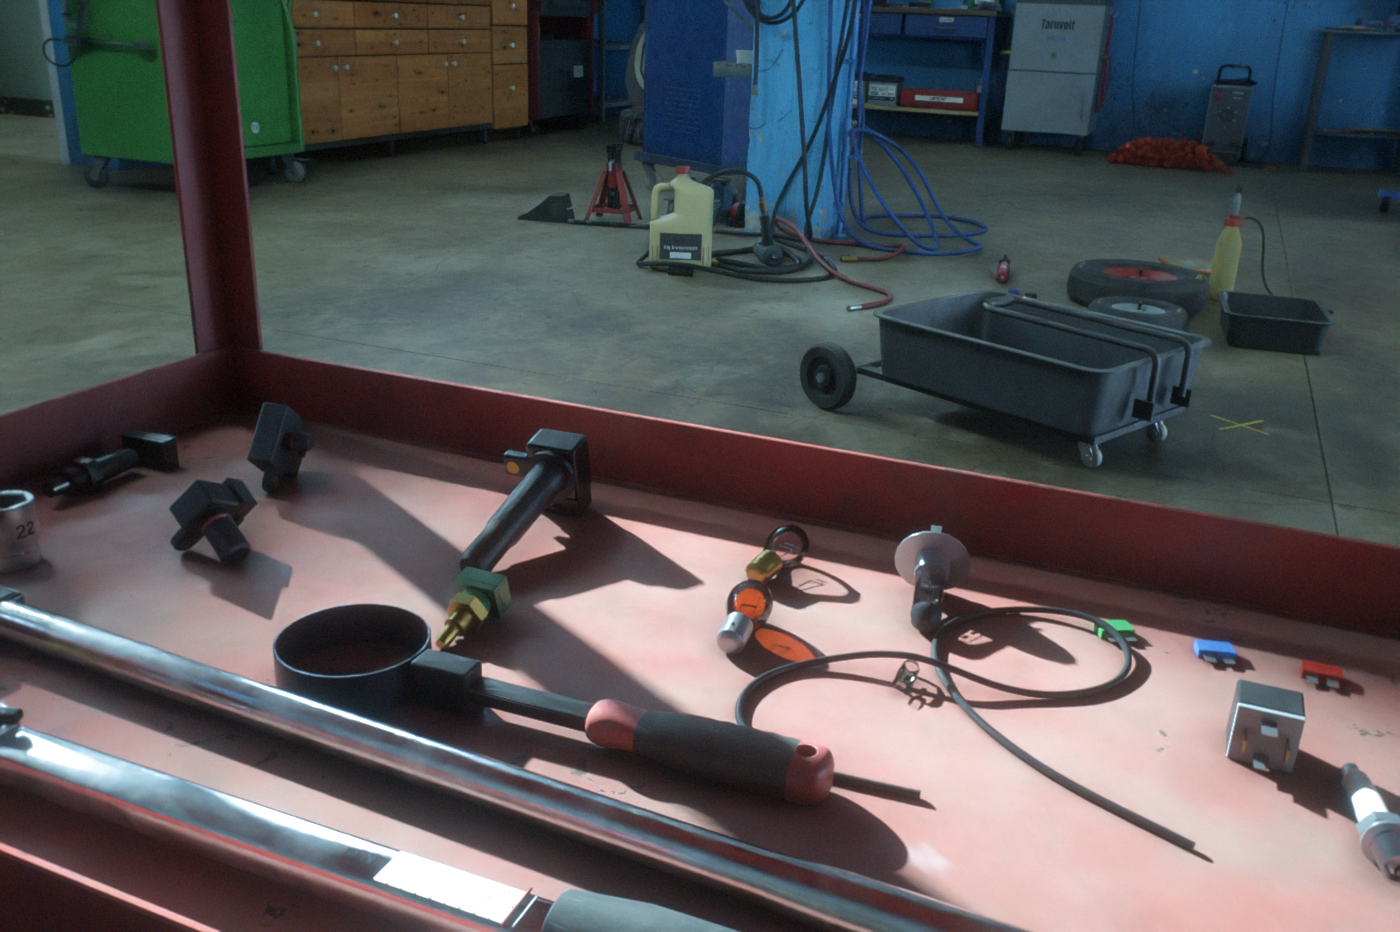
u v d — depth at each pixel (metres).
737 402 2.509
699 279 3.658
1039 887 0.452
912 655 0.589
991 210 5.247
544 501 0.723
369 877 0.413
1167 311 3.149
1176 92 7.848
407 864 0.419
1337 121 7.538
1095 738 0.549
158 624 0.617
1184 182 6.502
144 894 0.431
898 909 0.408
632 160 6.523
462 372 2.643
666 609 0.653
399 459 0.852
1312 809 0.504
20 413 0.769
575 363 2.742
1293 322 3.030
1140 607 0.675
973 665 0.607
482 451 0.862
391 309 3.162
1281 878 0.462
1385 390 2.775
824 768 0.487
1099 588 0.696
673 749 0.502
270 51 5.019
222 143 0.873
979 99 7.852
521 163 6.222
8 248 3.732
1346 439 2.424
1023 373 2.191
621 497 0.801
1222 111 7.262
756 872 0.428
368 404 0.890
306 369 0.903
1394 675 0.613
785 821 0.484
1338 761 0.538
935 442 2.315
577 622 0.635
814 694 0.576
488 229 4.347
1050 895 0.448
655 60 5.169
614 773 0.511
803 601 0.667
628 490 0.813
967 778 0.516
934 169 6.640
